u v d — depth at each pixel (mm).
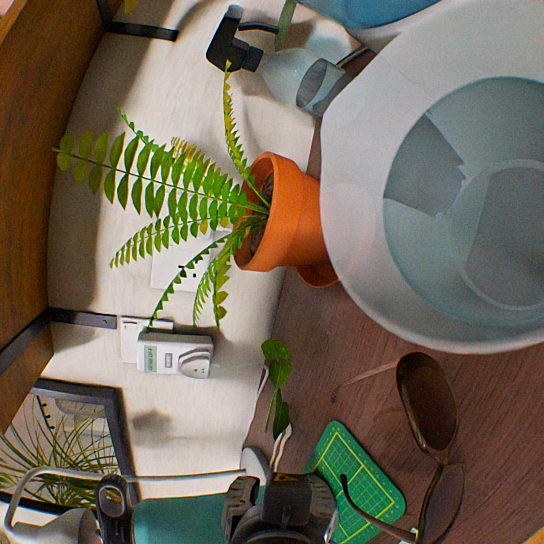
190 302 370
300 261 236
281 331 378
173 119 294
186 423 420
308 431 270
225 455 482
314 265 306
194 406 417
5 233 160
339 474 199
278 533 69
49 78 149
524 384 82
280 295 397
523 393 81
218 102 310
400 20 68
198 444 445
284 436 312
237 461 503
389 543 114
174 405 401
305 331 316
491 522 58
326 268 282
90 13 145
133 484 391
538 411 69
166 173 149
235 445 484
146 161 130
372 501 150
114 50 225
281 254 204
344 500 179
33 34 87
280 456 313
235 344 418
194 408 418
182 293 362
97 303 313
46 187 229
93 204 282
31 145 169
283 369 284
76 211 274
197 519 142
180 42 258
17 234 183
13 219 171
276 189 180
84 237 287
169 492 454
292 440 298
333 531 167
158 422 396
